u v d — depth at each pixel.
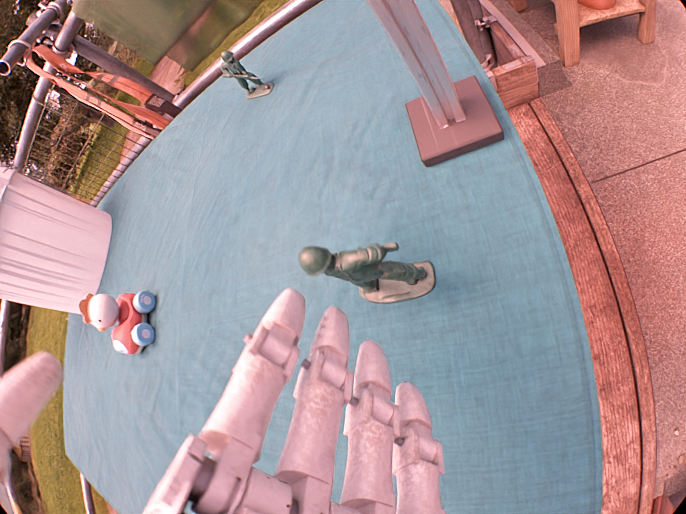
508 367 0.152
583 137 0.828
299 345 0.233
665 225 0.622
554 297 0.148
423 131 0.211
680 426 0.446
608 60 0.802
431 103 0.182
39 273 0.460
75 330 0.643
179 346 0.325
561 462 0.119
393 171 0.230
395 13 0.128
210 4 0.586
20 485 21.294
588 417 0.119
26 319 36.434
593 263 0.737
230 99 0.432
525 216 0.169
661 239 0.624
